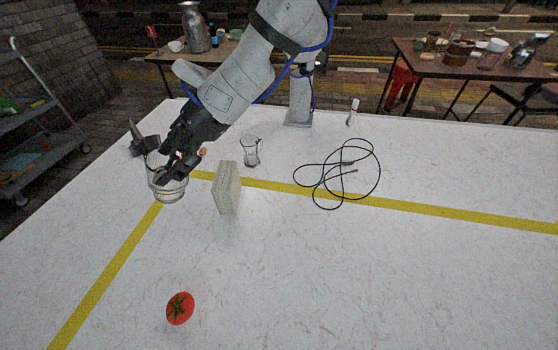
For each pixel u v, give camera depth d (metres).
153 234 0.599
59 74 2.176
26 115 1.508
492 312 0.451
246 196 0.684
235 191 0.620
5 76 1.803
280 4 0.245
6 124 1.460
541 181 0.696
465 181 0.704
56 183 1.739
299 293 0.486
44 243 0.588
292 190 0.696
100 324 0.454
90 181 0.748
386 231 0.587
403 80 2.133
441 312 0.454
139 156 0.836
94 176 0.765
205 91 0.307
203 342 0.429
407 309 0.459
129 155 0.841
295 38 0.275
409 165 0.762
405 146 0.836
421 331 0.432
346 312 0.458
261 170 0.764
